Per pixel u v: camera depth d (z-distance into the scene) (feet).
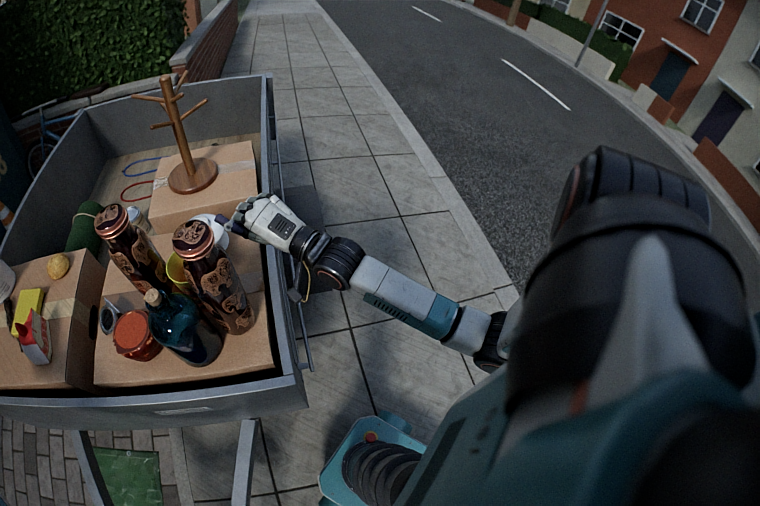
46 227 2.187
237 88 3.849
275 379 1.540
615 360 0.226
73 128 2.674
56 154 2.350
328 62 10.511
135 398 1.253
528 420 0.331
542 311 0.365
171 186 2.399
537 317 0.369
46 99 3.842
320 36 12.858
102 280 1.940
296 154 6.557
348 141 7.174
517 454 0.241
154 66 4.855
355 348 4.143
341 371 3.899
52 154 2.267
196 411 1.588
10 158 3.406
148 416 1.494
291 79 9.085
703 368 0.177
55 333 1.303
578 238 0.414
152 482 2.378
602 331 0.267
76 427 1.519
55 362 1.195
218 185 2.577
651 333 0.206
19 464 1.545
